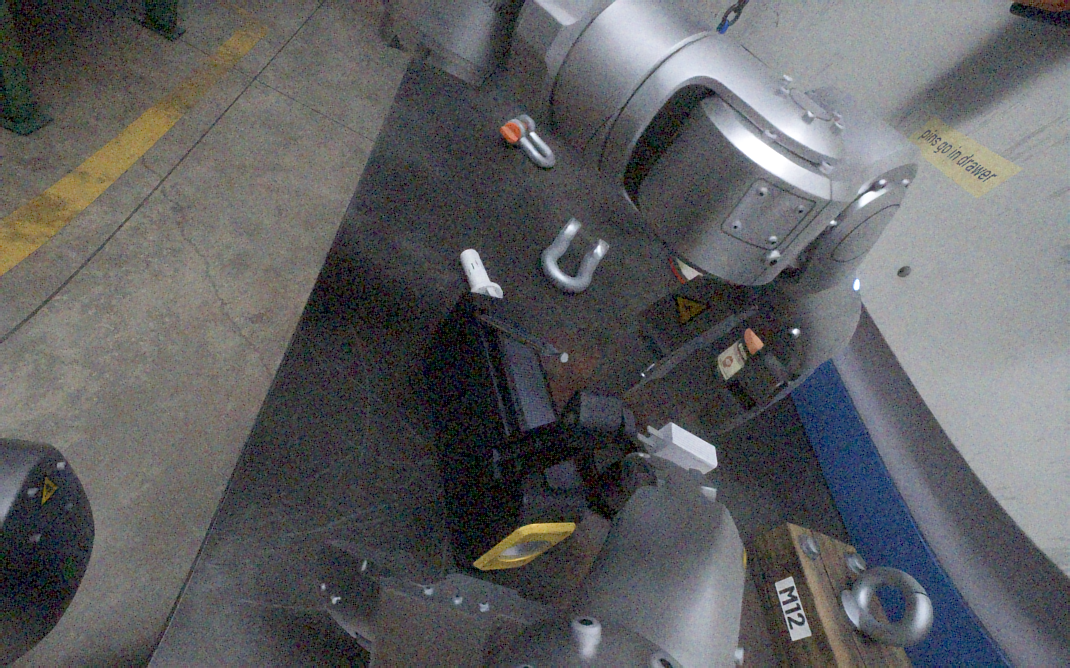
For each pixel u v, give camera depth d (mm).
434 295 461
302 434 327
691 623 131
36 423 1020
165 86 1723
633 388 282
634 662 108
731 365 602
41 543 397
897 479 552
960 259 537
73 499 429
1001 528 479
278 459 311
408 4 214
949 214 564
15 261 1178
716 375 616
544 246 604
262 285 1453
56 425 1030
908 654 489
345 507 314
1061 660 444
